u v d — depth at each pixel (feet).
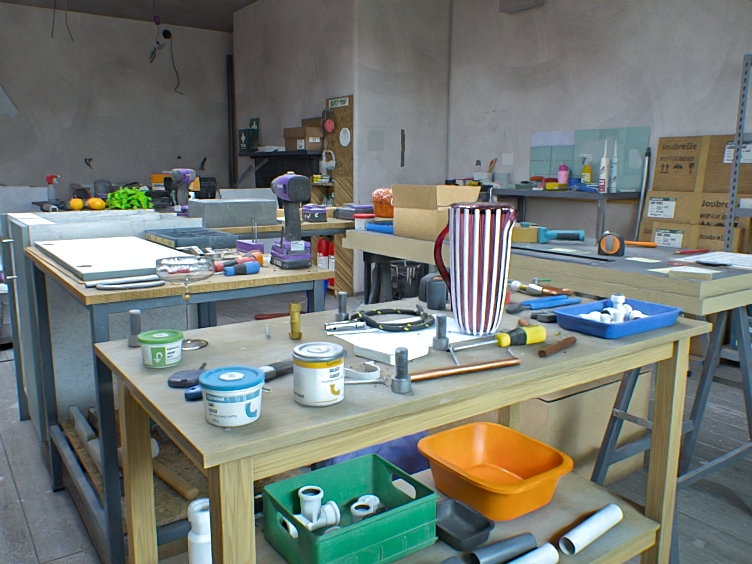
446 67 17.995
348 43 16.421
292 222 5.210
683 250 6.710
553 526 4.759
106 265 4.925
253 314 15.230
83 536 6.039
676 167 12.721
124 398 3.885
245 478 2.673
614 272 5.404
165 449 6.085
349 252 17.139
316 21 17.579
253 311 15.549
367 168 16.970
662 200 12.850
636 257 6.155
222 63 25.141
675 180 12.739
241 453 2.533
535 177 14.609
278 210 9.368
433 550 4.452
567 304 5.164
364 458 5.030
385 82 16.891
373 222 8.780
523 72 15.917
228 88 25.310
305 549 4.043
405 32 17.019
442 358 3.695
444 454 5.517
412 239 7.622
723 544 5.964
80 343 7.010
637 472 7.373
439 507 4.823
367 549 4.150
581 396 6.543
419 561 4.326
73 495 6.793
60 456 6.832
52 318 6.809
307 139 17.537
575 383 3.970
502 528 4.729
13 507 6.544
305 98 18.485
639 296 5.218
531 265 6.137
